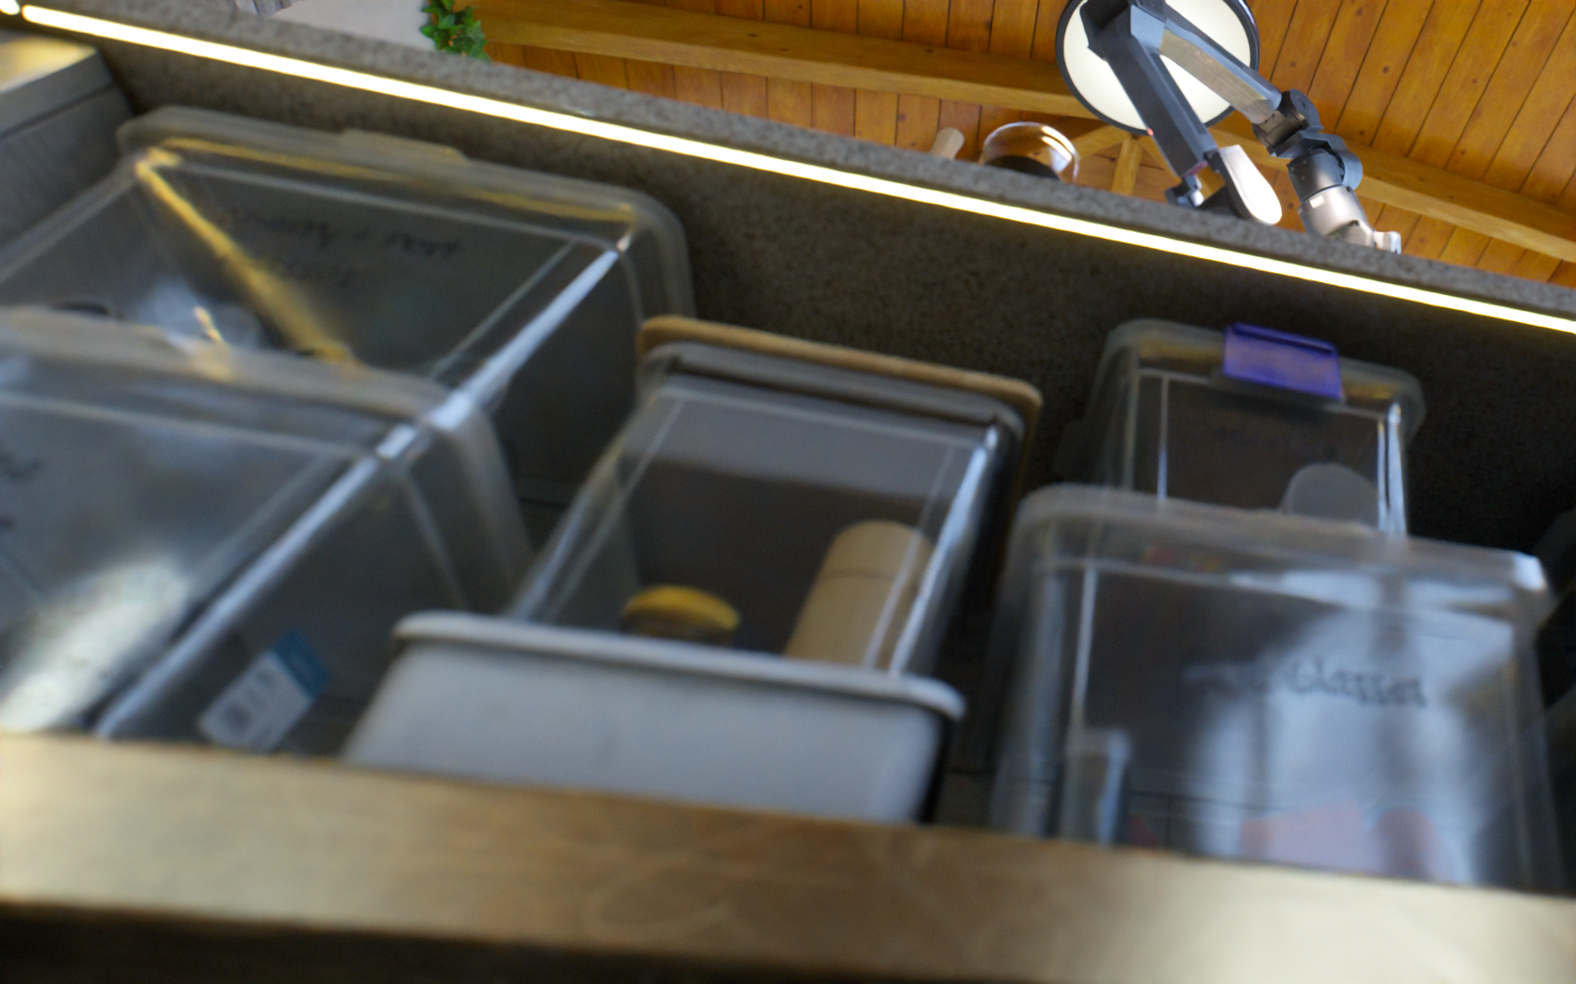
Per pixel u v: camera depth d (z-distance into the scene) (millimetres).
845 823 341
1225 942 341
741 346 541
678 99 2471
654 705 384
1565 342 688
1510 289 675
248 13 568
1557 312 669
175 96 572
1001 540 660
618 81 2413
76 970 444
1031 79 2469
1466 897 373
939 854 340
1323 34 2475
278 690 403
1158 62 885
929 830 346
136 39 545
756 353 544
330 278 507
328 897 291
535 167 602
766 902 317
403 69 563
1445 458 775
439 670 374
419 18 1855
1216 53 1012
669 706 386
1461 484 796
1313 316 675
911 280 659
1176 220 639
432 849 306
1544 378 713
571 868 311
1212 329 685
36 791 293
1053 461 785
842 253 644
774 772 379
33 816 289
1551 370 707
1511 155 2581
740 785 373
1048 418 750
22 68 520
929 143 2679
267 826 300
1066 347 699
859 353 556
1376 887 368
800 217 625
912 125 2632
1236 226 651
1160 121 859
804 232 633
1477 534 842
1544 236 2512
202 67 559
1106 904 341
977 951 321
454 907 296
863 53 2362
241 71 561
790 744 387
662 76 2422
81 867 283
